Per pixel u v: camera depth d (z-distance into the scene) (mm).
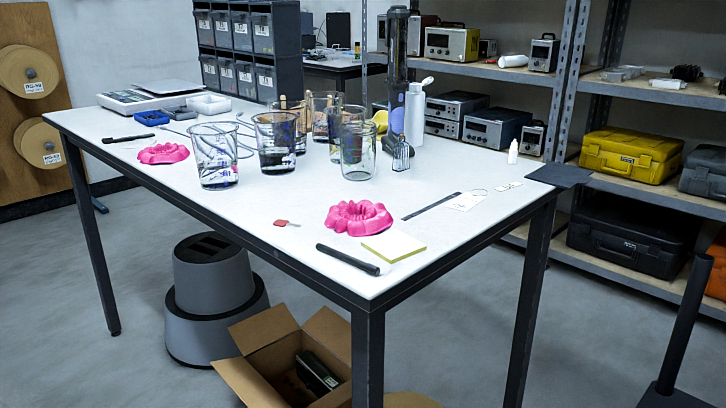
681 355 1046
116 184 3356
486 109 2696
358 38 3503
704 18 2096
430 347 1935
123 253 2611
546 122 2712
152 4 3202
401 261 777
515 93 2790
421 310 2153
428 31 2600
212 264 1746
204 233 1949
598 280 2365
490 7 2750
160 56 3330
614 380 1773
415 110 1271
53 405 1674
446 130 2682
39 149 2780
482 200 992
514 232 2559
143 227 2888
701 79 2091
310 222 903
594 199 2483
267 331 1732
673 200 1960
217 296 1788
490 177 1108
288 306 2182
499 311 2145
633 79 2095
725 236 2120
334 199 998
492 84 2874
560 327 2045
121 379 1783
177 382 1769
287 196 1013
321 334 1730
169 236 2785
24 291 2292
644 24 2256
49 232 2833
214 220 960
